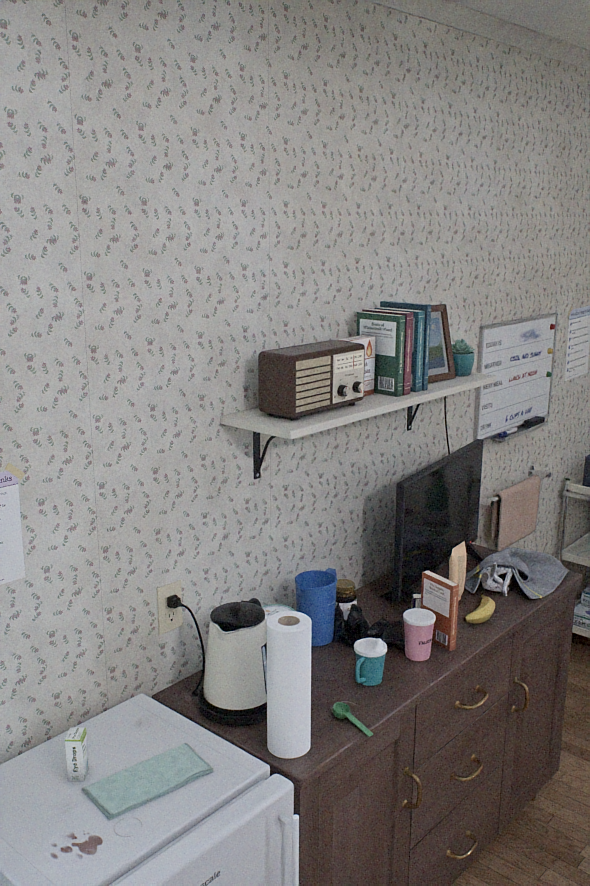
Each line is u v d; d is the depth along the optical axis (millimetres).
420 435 2619
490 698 2247
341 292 2205
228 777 1569
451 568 2310
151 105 1660
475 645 2138
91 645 1786
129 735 1694
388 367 2159
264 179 1925
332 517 2350
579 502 3697
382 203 2269
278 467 2139
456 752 2149
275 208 1968
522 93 2717
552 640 2510
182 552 1938
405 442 2562
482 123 2570
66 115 1526
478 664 2155
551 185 2978
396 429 2513
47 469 1628
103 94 1575
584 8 2339
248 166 1881
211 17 1732
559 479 3488
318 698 1900
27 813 1472
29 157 1487
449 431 2748
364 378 2144
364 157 2178
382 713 1844
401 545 2255
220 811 1488
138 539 1832
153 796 1508
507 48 2602
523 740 2477
